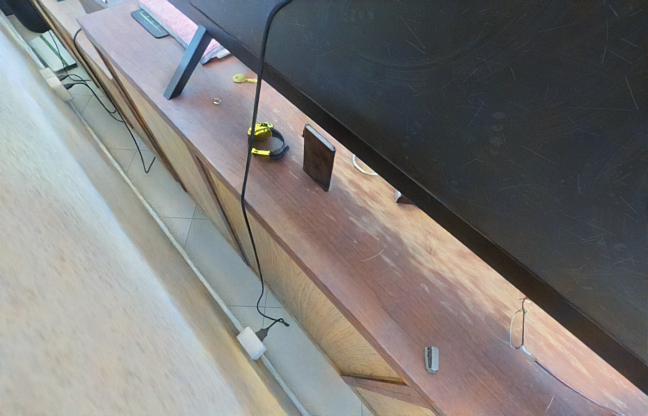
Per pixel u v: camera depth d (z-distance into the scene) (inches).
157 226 43.06
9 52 31.12
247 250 36.47
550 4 5.60
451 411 12.96
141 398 6.35
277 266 26.27
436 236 17.35
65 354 5.17
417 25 7.73
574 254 8.25
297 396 41.13
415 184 13.36
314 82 12.41
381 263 16.23
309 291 21.95
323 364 43.38
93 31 24.87
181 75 20.80
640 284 7.40
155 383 7.43
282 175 18.76
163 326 11.40
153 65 23.23
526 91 6.76
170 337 11.20
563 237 8.19
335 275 15.69
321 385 42.02
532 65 6.38
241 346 30.30
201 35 19.97
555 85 6.29
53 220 9.04
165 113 20.73
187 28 24.40
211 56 23.73
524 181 8.07
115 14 26.37
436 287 15.78
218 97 21.94
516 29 6.22
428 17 7.41
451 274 16.21
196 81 22.66
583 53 5.66
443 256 16.73
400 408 22.47
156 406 6.68
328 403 40.99
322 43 10.71
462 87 7.82
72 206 11.89
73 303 6.62
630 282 7.55
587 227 7.54
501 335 14.77
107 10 26.59
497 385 13.62
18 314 4.83
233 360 20.07
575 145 6.67
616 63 5.41
